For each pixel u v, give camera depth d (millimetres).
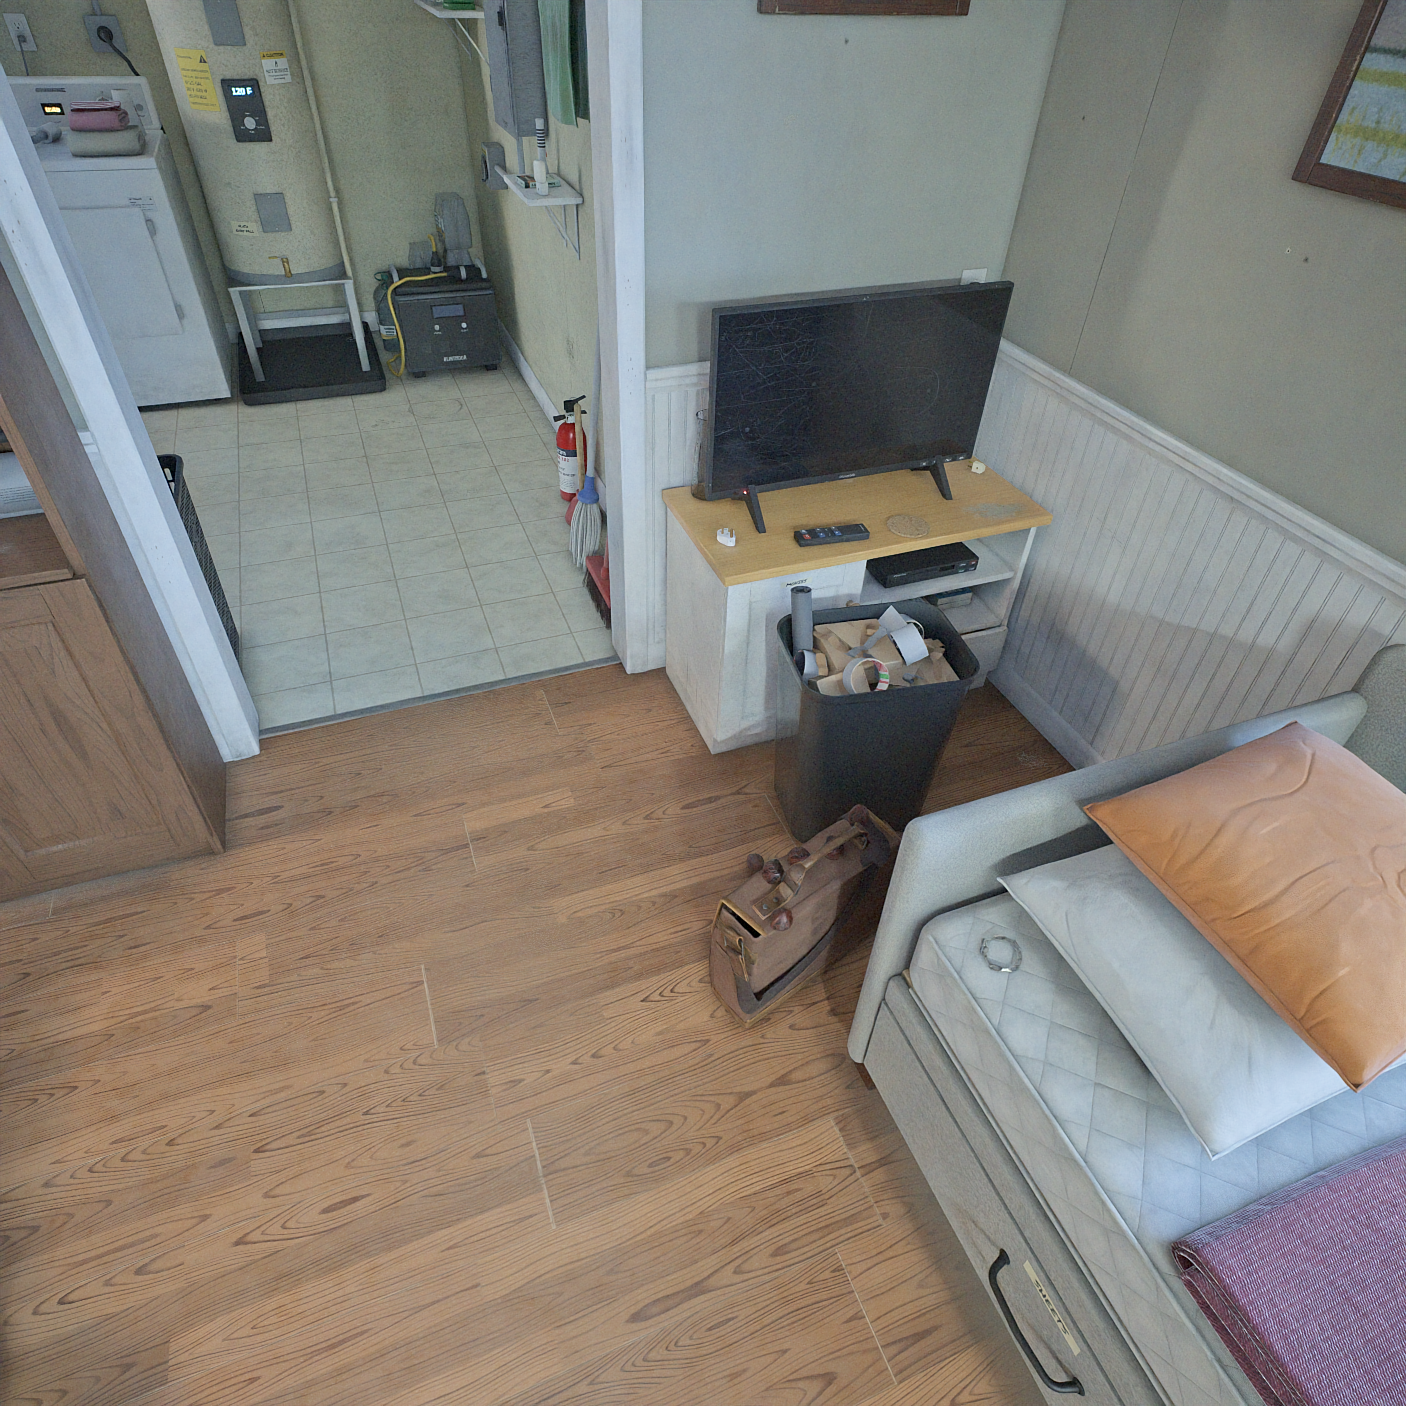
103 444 1728
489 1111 1635
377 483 3393
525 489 3400
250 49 3351
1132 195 1845
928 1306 1429
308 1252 1456
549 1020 1773
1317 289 1544
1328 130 1457
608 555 2714
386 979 1828
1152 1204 1058
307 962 1851
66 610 1571
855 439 2123
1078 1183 1110
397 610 2787
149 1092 1641
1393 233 1419
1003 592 2401
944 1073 1354
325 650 2625
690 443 2208
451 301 3985
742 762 2336
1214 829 1144
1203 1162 1096
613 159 1754
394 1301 1409
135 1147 1569
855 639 1952
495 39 2901
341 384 3941
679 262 1933
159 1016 1752
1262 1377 921
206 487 3322
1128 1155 1099
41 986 1792
